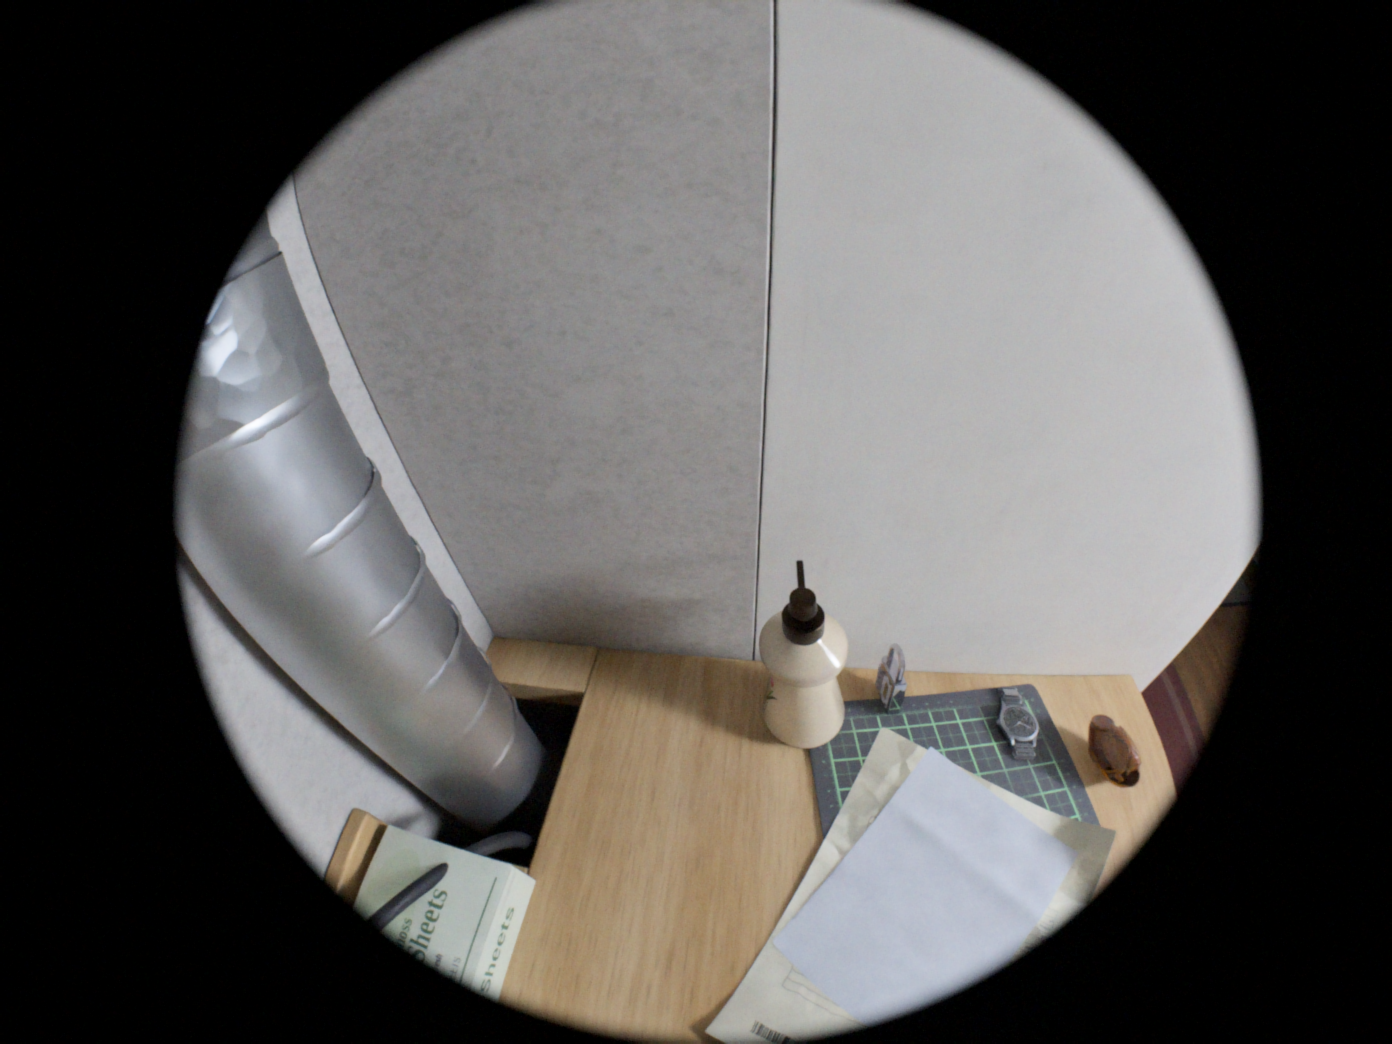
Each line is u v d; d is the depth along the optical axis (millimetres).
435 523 405
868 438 306
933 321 253
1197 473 289
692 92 197
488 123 210
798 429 307
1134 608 382
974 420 289
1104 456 292
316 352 185
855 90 189
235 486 156
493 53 187
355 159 220
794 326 265
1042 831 337
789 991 272
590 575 427
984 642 431
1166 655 423
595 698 454
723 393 296
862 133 200
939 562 370
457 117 208
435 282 266
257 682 238
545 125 210
